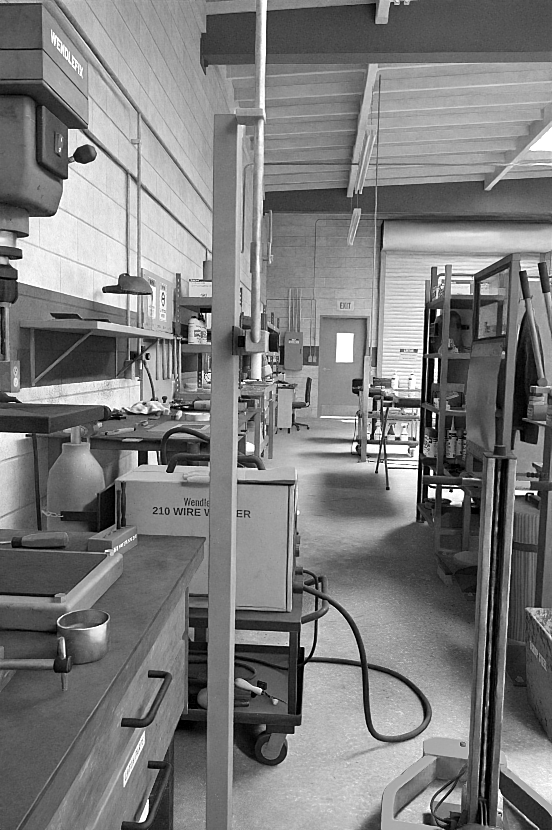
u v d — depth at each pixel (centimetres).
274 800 174.9
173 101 473.4
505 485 140.2
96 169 317.8
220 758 142.4
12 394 237.0
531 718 218.0
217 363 134.7
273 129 864.6
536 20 551.0
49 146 92.1
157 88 427.9
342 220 1279.0
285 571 187.2
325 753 196.3
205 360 626.3
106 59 328.0
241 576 188.2
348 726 211.0
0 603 88.7
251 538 187.0
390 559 389.1
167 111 456.4
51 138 92.7
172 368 493.0
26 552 109.6
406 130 904.6
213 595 139.2
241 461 198.7
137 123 372.8
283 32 565.1
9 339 233.6
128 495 188.2
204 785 180.4
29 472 252.7
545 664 207.1
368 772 187.7
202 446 243.9
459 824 149.1
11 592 91.3
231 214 131.8
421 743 202.4
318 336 1302.1
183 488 187.0
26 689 73.6
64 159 97.5
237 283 136.4
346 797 176.7
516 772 189.1
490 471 139.2
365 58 570.2
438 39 557.4
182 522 187.9
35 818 56.3
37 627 88.3
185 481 187.6
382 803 162.4
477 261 1264.1
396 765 191.2
